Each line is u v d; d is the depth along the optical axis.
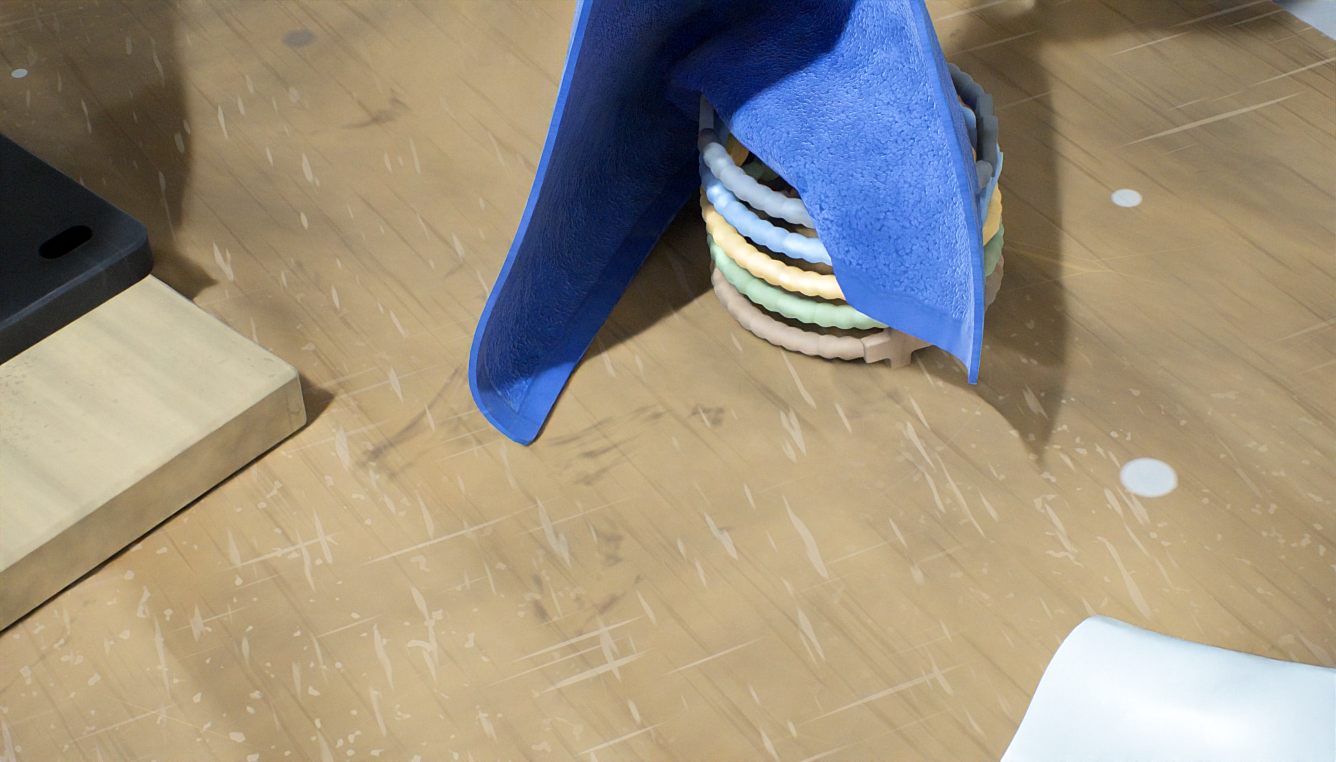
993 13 0.676
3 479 0.525
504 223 0.614
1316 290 0.581
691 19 0.603
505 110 0.651
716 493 0.538
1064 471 0.538
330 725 0.492
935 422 0.552
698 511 0.534
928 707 0.489
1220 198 0.609
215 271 0.605
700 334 0.579
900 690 0.493
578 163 0.592
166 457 0.529
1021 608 0.508
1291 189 0.611
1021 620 0.506
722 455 0.547
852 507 0.533
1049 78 0.652
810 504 0.534
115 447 0.531
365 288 0.597
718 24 0.601
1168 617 0.505
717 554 0.524
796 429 0.552
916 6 0.473
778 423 0.554
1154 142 0.628
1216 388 0.557
